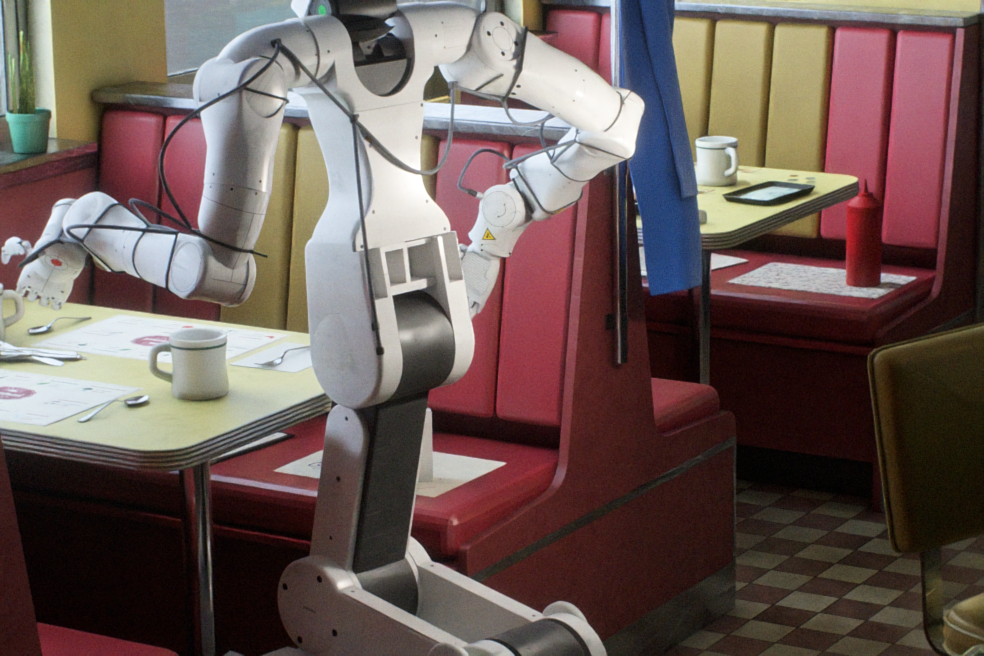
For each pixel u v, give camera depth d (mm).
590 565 5054
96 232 4116
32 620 3720
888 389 3553
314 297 4143
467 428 5196
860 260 6282
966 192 6431
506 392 5022
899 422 3558
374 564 4286
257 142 3915
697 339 5919
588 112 4314
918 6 6465
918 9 6452
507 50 4239
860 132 6475
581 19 6831
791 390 6292
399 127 4116
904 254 6550
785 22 6573
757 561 5881
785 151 6574
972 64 6379
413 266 4207
